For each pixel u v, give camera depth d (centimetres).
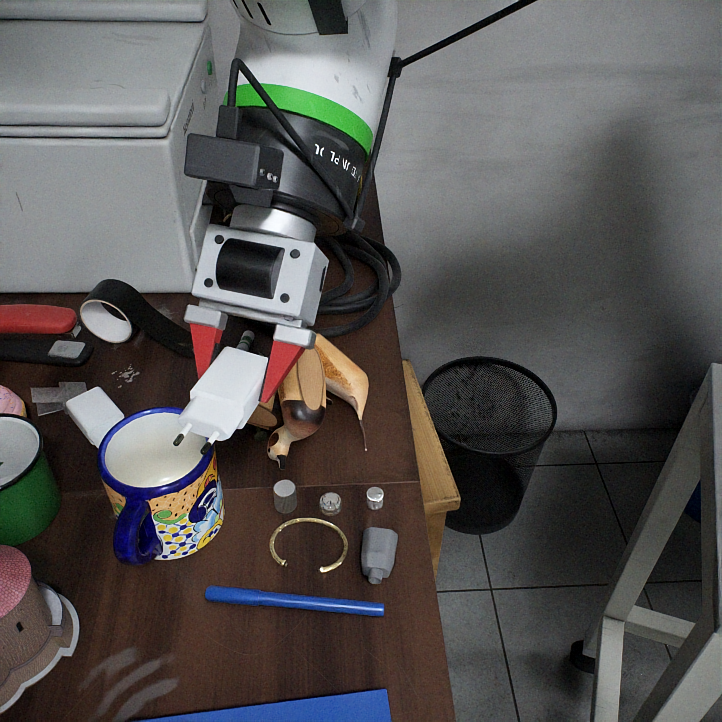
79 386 76.9
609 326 152.6
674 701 71.1
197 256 90.2
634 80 117.3
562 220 134.3
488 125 120.9
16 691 53.9
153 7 96.2
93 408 71.7
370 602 58.7
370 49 47.3
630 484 163.0
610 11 109.9
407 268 139.5
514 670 131.9
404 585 60.9
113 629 57.8
